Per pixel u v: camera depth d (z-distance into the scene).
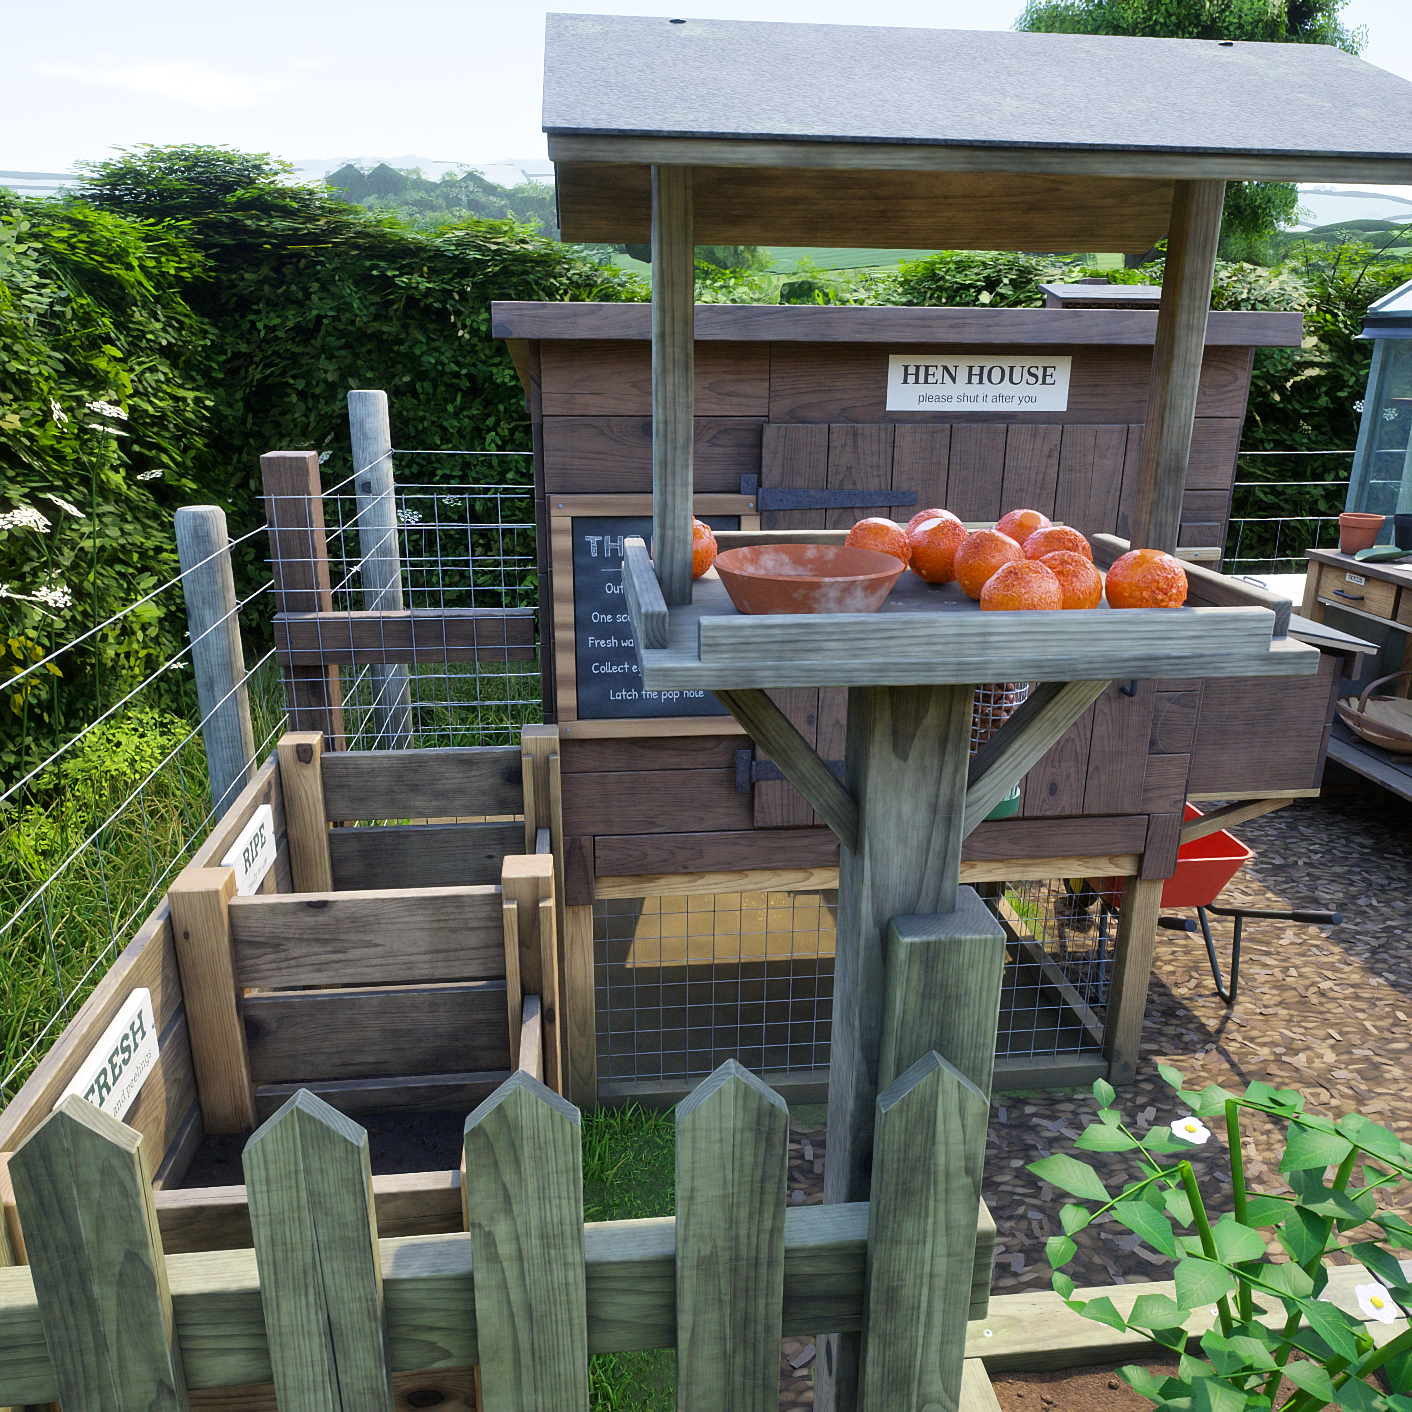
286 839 1.808
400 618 1.848
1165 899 2.543
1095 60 0.603
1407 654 3.574
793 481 1.794
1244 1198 0.856
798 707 1.913
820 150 0.474
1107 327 1.719
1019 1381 1.016
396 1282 0.742
